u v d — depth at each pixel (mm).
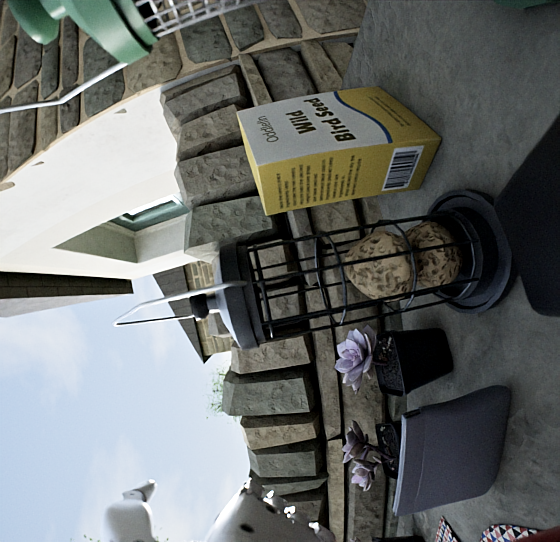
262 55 316
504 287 107
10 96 450
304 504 389
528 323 99
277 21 291
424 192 179
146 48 75
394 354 215
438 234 132
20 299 1306
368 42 158
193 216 382
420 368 191
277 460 384
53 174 536
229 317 152
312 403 367
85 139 455
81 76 394
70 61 391
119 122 438
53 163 493
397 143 143
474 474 121
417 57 117
